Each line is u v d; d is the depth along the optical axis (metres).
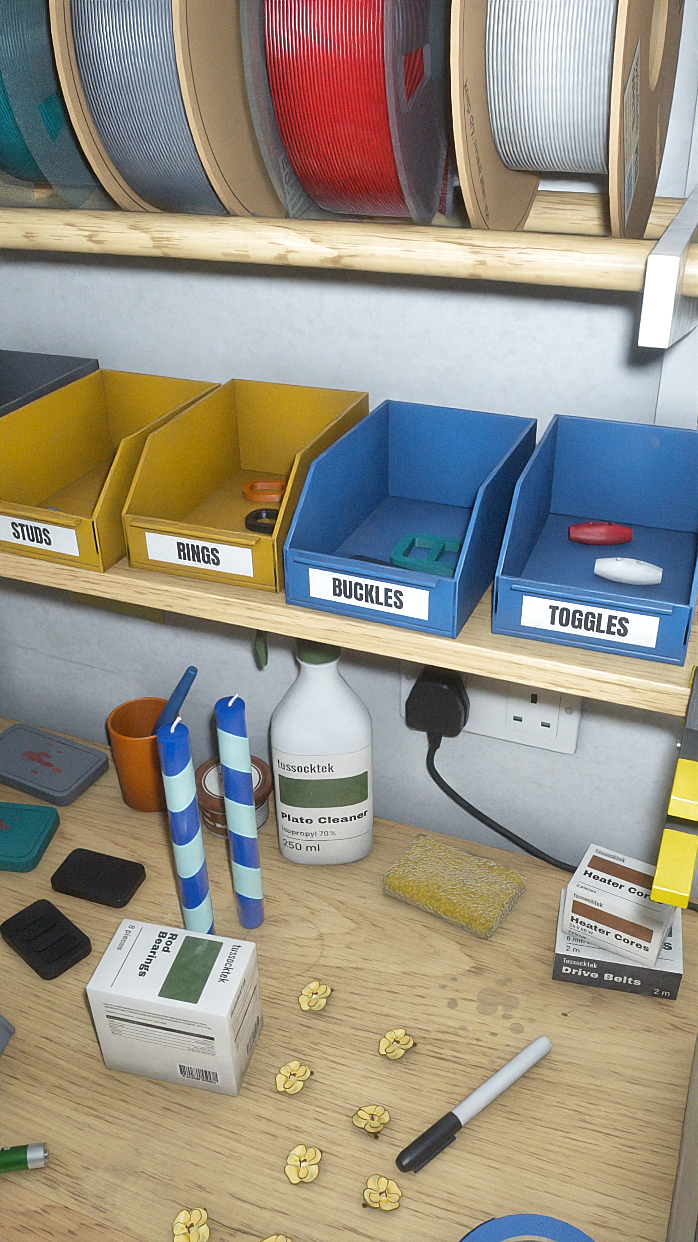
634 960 0.707
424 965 0.746
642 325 0.397
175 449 0.643
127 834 0.871
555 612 0.526
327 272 0.675
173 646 0.902
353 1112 0.645
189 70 0.426
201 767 0.877
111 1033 0.651
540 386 0.659
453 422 0.647
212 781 0.863
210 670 0.900
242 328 0.720
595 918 0.709
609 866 0.724
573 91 0.408
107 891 0.803
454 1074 0.668
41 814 0.875
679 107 0.549
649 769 0.774
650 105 0.449
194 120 0.438
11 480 0.664
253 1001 0.670
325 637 0.571
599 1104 0.646
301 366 0.717
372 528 0.650
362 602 0.555
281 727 0.769
